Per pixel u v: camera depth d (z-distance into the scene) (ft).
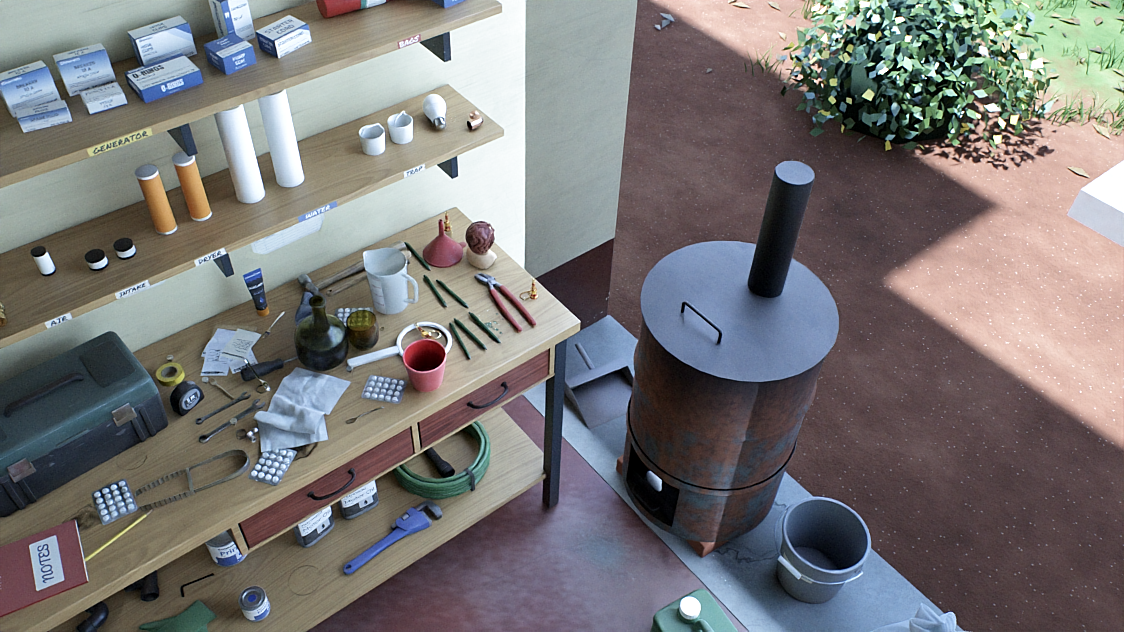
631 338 12.129
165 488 6.938
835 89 14.852
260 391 7.593
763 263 8.239
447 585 9.654
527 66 8.784
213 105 6.029
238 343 7.903
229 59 6.211
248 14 6.470
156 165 6.989
